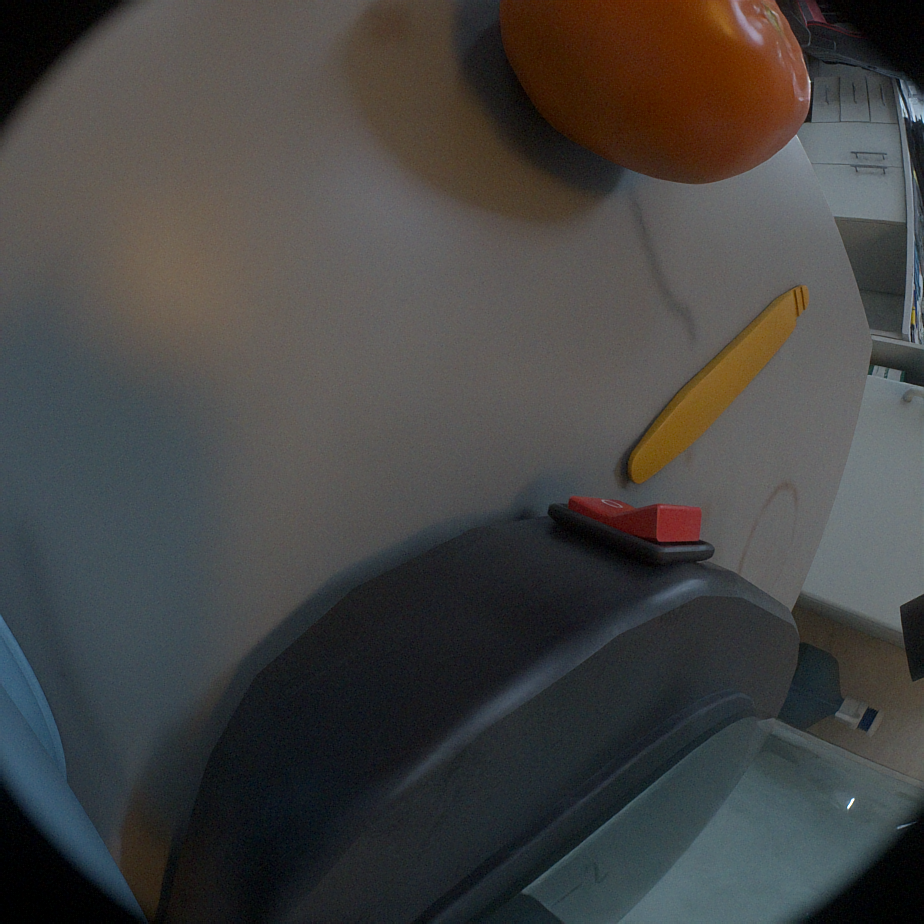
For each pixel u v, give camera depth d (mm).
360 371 83
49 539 58
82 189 50
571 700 65
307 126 67
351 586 91
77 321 55
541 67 66
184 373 67
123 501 65
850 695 1192
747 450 164
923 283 1270
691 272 126
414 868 57
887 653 1154
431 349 89
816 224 178
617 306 113
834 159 1422
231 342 70
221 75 56
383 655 67
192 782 78
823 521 249
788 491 199
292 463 80
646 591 73
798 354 179
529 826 69
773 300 158
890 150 1211
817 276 183
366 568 92
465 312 91
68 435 58
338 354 80
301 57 62
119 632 67
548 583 74
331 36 63
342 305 79
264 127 63
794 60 55
